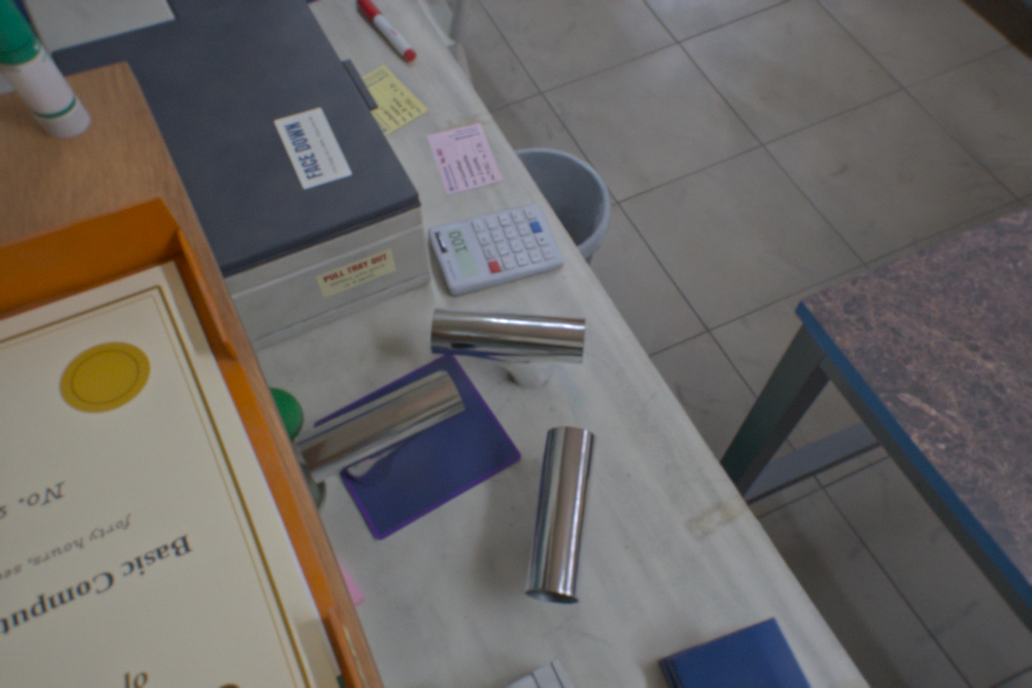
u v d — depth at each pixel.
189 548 0.416
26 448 0.442
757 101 2.243
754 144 2.174
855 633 1.603
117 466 0.437
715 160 2.150
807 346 0.982
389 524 0.901
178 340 0.471
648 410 0.967
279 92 0.960
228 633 0.398
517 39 2.358
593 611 0.861
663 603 0.865
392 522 0.902
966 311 0.928
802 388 1.033
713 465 0.935
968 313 0.927
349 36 1.257
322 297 0.966
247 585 0.408
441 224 1.095
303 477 0.445
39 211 0.519
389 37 1.239
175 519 0.423
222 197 0.889
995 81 2.262
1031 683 1.570
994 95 2.239
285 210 0.881
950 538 1.689
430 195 1.118
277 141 0.926
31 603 0.406
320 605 0.405
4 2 0.473
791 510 1.712
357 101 0.954
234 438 0.443
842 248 2.018
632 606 0.863
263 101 0.953
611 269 1.992
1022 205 2.073
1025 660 1.587
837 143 2.172
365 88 0.969
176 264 0.498
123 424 0.448
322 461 0.836
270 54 0.987
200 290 0.489
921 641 1.599
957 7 2.393
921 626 1.611
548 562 0.784
